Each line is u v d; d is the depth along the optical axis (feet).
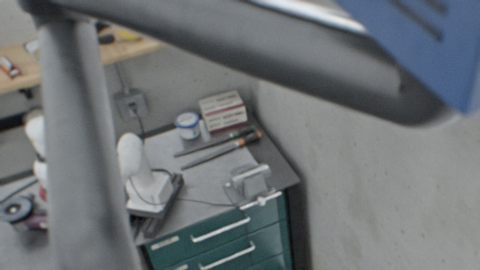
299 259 8.807
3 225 7.324
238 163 7.868
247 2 3.520
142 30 3.928
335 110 6.149
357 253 7.156
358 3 2.695
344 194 6.809
